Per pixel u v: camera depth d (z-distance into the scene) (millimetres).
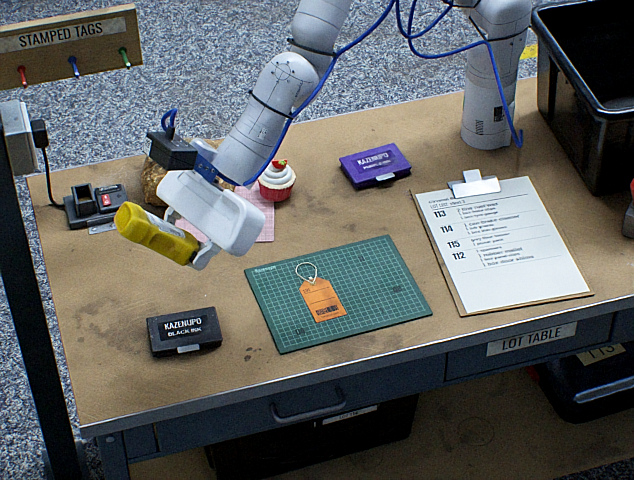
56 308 2106
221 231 1846
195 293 2128
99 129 3647
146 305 2109
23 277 2334
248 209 1831
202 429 2052
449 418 2601
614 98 2486
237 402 2032
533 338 2154
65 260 2187
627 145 2190
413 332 2060
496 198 2282
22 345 2450
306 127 2441
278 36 3968
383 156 2346
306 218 2257
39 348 2469
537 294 2111
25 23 1974
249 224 1834
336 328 2063
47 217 2266
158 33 3987
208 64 3867
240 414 2054
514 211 2257
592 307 2103
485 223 2235
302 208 2276
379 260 2174
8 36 1969
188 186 1919
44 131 2146
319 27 1856
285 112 1853
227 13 4062
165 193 1938
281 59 1845
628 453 2534
